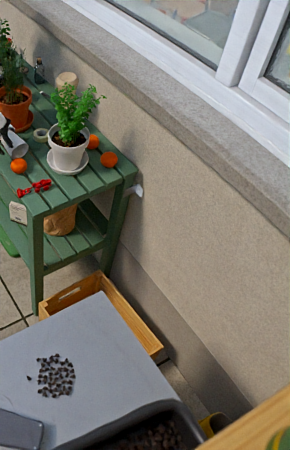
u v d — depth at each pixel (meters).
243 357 1.158
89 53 1.194
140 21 1.129
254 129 0.908
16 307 1.810
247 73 0.877
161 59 1.090
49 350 0.844
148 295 1.571
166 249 1.325
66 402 0.779
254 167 0.861
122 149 1.323
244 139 0.914
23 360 0.837
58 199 1.211
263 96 0.864
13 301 1.829
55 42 1.419
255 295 1.012
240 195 0.928
